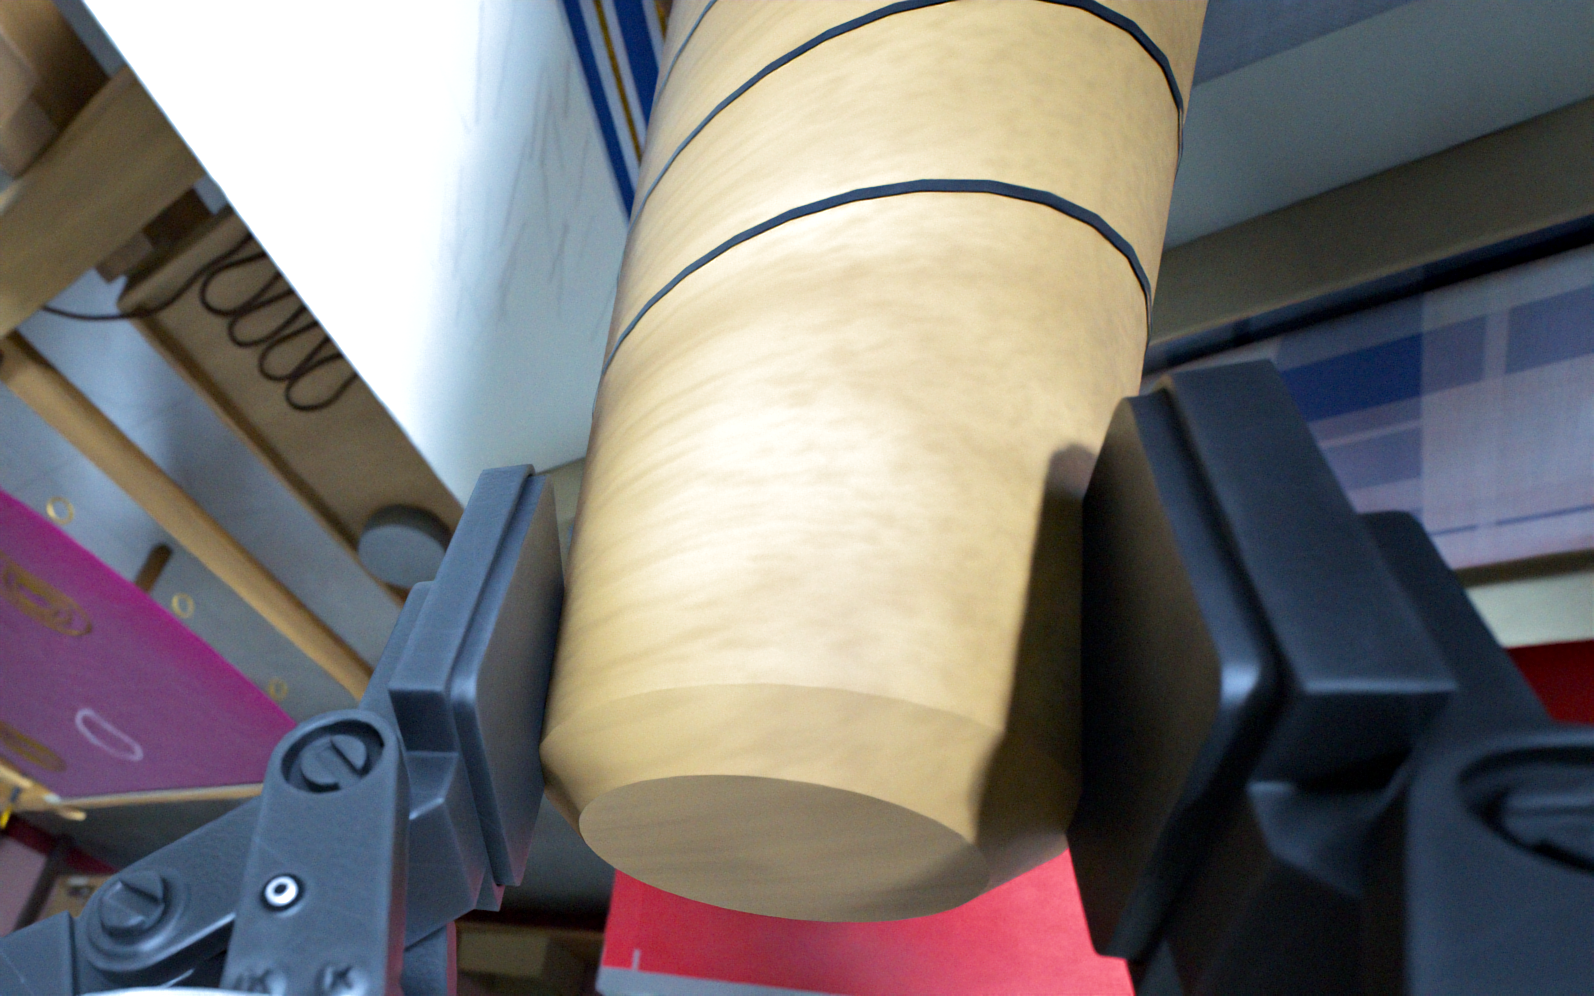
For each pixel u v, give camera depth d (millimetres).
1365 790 60
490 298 309
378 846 70
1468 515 270
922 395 89
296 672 2154
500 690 87
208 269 551
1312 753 59
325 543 1682
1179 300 243
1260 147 233
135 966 76
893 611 81
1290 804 60
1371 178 232
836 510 86
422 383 347
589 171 269
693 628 87
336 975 63
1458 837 51
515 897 3110
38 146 517
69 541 824
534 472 103
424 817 80
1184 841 67
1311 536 64
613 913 469
